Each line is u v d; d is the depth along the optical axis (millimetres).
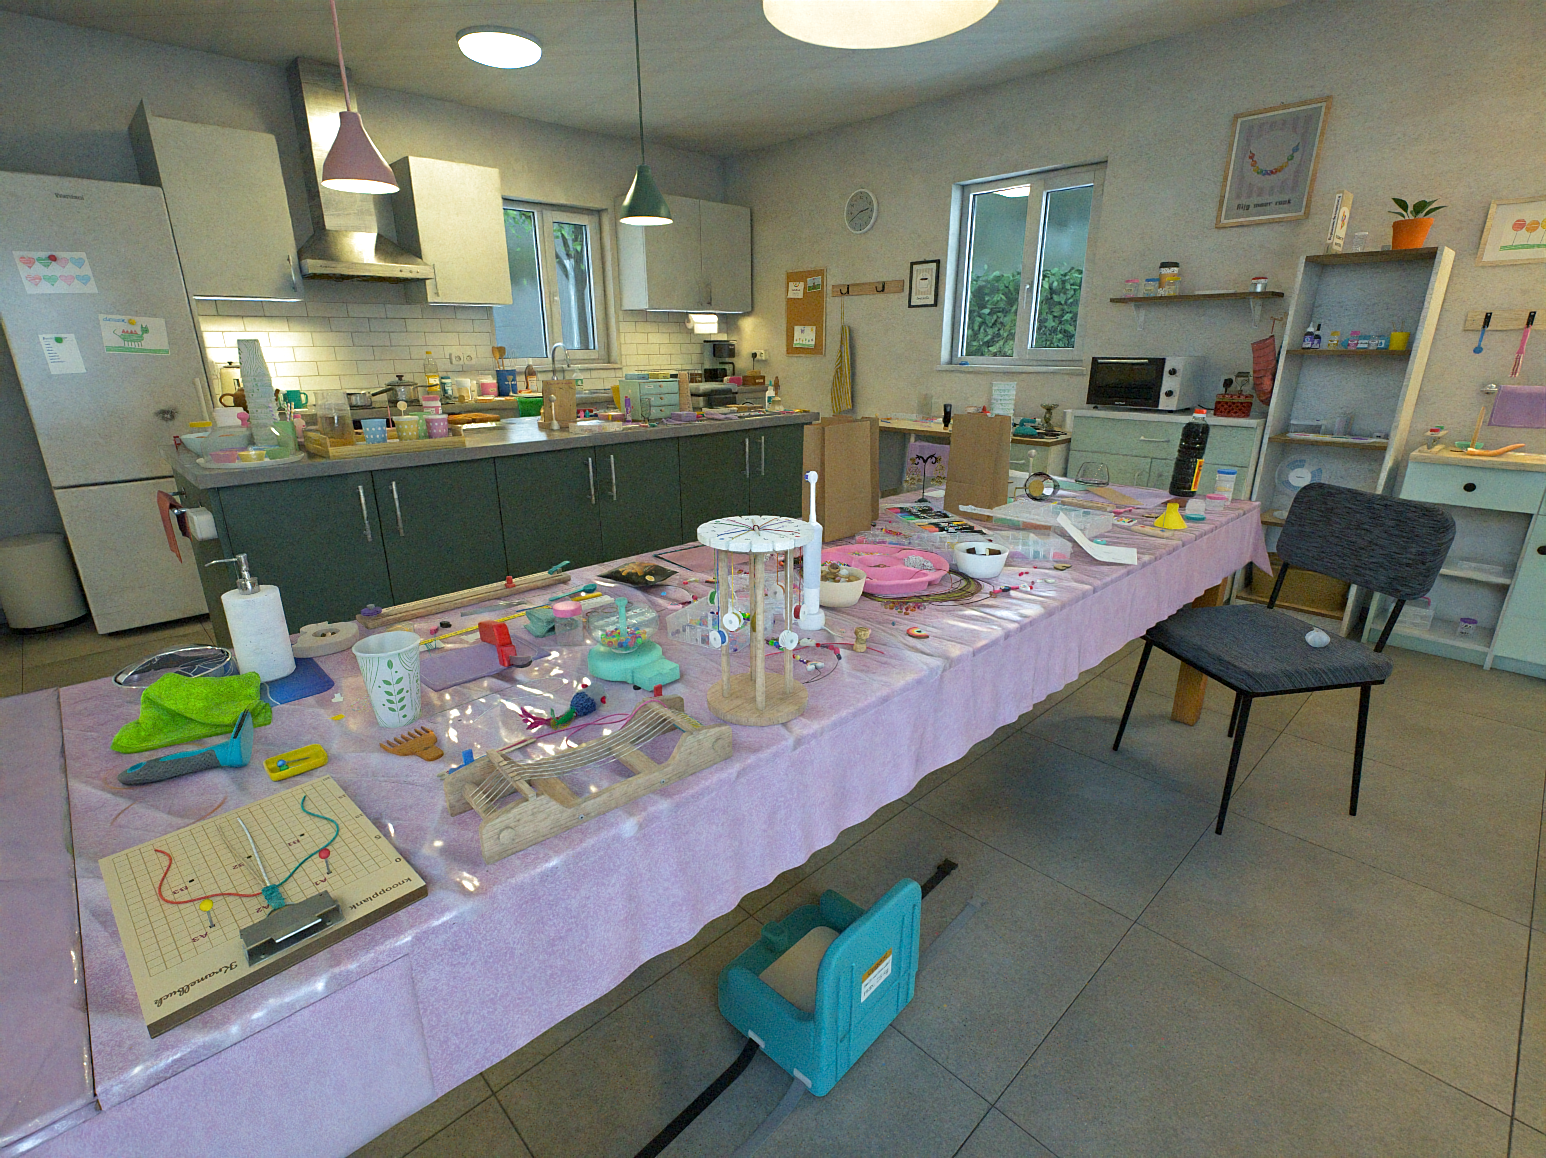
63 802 814
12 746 928
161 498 2236
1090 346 3964
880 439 4701
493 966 696
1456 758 2266
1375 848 1870
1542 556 2675
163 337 3125
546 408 2891
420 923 640
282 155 3790
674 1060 1331
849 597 1376
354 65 3690
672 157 5310
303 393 3854
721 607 973
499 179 4216
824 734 977
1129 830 1945
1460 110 2800
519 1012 726
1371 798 2073
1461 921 1635
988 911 1673
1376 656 1870
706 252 5286
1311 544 2087
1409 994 1454
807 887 1750
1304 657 1868
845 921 1508
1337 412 3249
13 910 658
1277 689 1803
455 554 2468
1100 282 3857
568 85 3998
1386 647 3080
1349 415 3182
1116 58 3583
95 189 2889
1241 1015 1412
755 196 5450
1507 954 1546
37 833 762
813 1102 1256
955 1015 1416
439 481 2379
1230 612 2177
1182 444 2299
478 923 676
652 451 2917
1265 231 3310
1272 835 1922
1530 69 2655
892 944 1321
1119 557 1695
